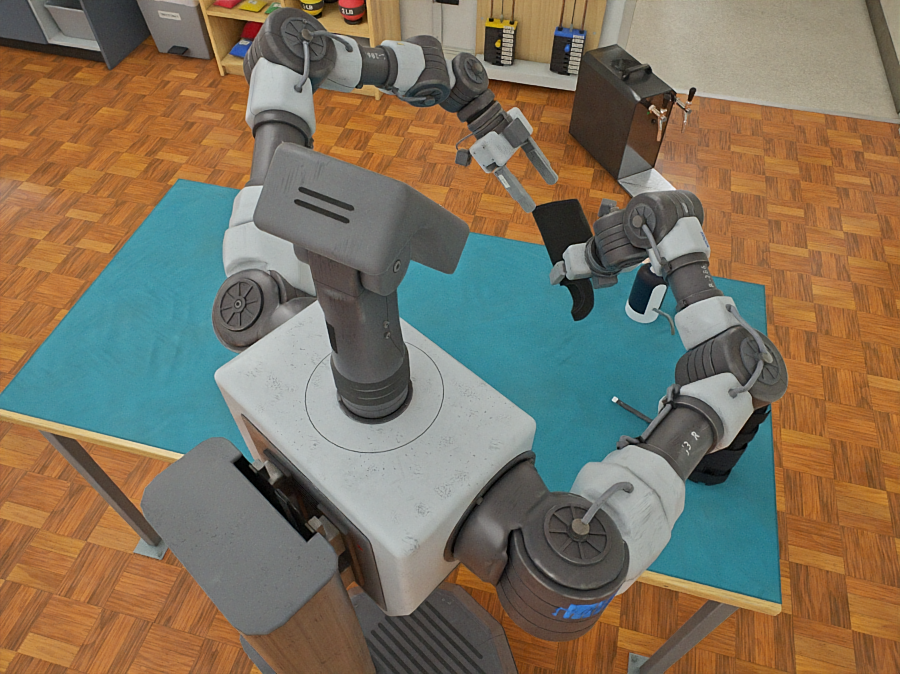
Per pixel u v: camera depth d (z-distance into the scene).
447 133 3.174
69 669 1.697
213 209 1.669
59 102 3.300
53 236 2.697
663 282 1.358
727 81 3.489
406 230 0.402
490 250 1.587
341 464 0.549
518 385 1.342
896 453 2.113
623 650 1.738
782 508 1.991
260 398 0.589
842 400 2.237
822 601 1.822
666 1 4.054
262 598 0.508
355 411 0.571
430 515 0.522
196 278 1.519
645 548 0.573
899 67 3.399
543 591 0.524
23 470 2.044
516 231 2.746
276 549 0.532
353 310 0.459
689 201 0.850
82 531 1.924
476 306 1.475
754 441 1.267
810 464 2.085
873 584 1.853
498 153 1.048
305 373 0.606
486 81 1.045
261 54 0.819
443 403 0.588
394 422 0.575
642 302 1.403
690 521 1.165
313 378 0.603
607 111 2.830
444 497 0.531
